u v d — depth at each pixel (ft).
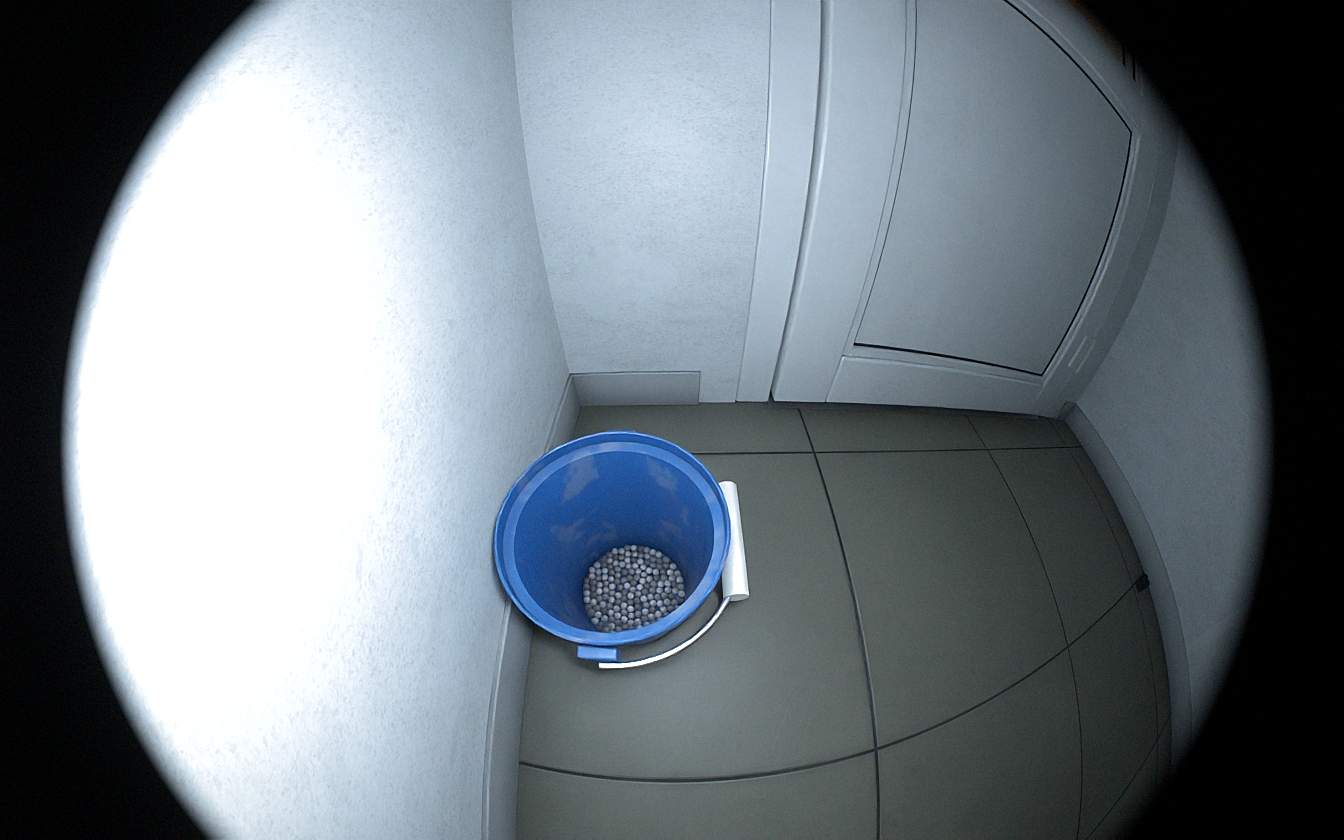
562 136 0.828
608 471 0.961
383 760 0.281
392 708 0.364
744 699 0.880
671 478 0.915
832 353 1.479
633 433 0.890
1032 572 0.989
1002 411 1.690
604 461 0.932
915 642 0.926
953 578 1.067
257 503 0.210
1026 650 0.757
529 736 0.779
